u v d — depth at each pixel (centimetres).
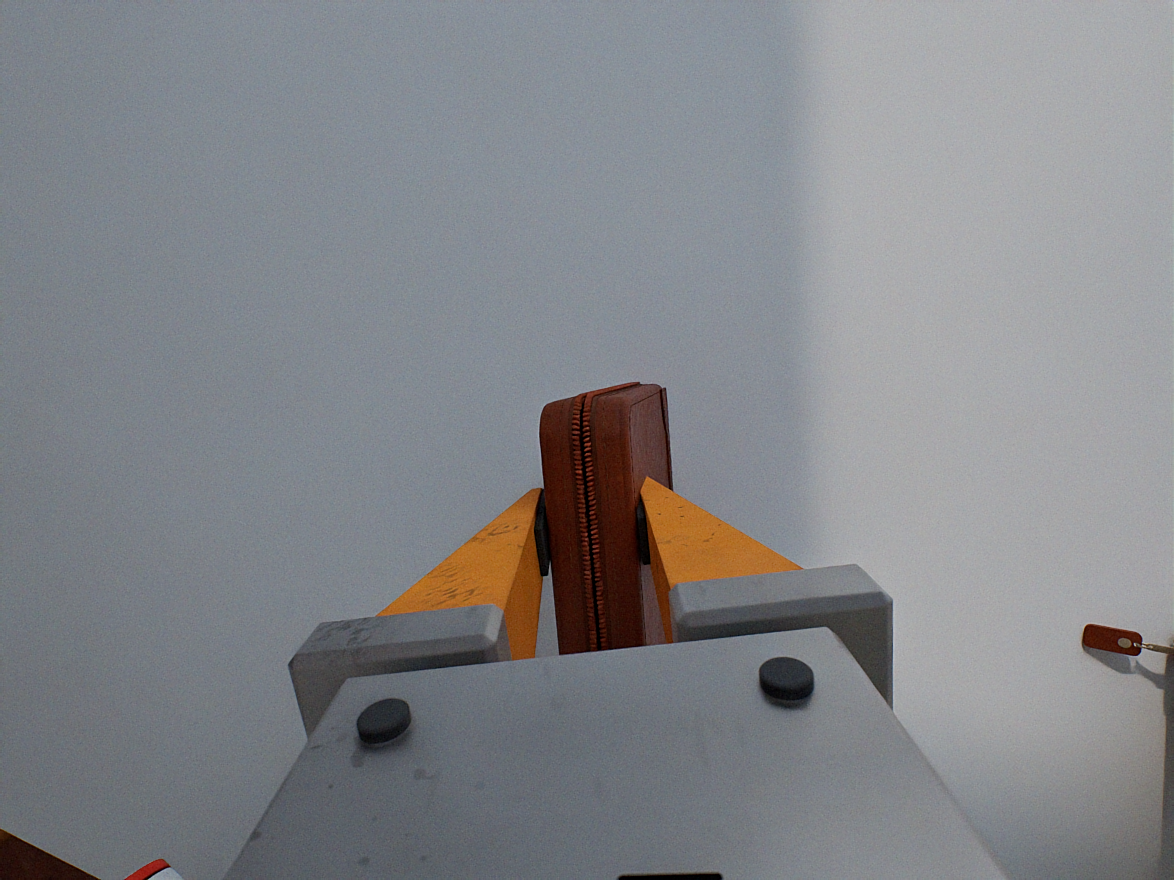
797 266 24.8
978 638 25.1
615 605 16.2
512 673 8.0
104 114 30.3
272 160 28.8
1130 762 24.5
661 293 26.0
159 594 33.3
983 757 25.6
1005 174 22.9
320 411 29.9
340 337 29.2
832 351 24.9
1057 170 22.6
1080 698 24.6
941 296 23.8
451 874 5.3
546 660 8.2
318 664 9.1
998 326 23.6
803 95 24.0
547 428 16.1
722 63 24.4
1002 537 24.5
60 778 36.4
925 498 24.9
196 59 29.0
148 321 31.3
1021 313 23.4
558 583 16.5
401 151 27.5
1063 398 23.4
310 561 31.1
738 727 6.6
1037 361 23.5
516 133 26.4
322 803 6.3
